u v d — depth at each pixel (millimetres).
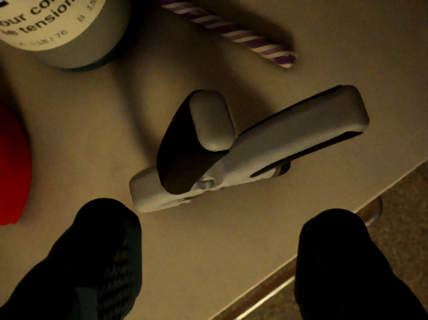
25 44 263
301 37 297
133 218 131
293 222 283
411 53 282
